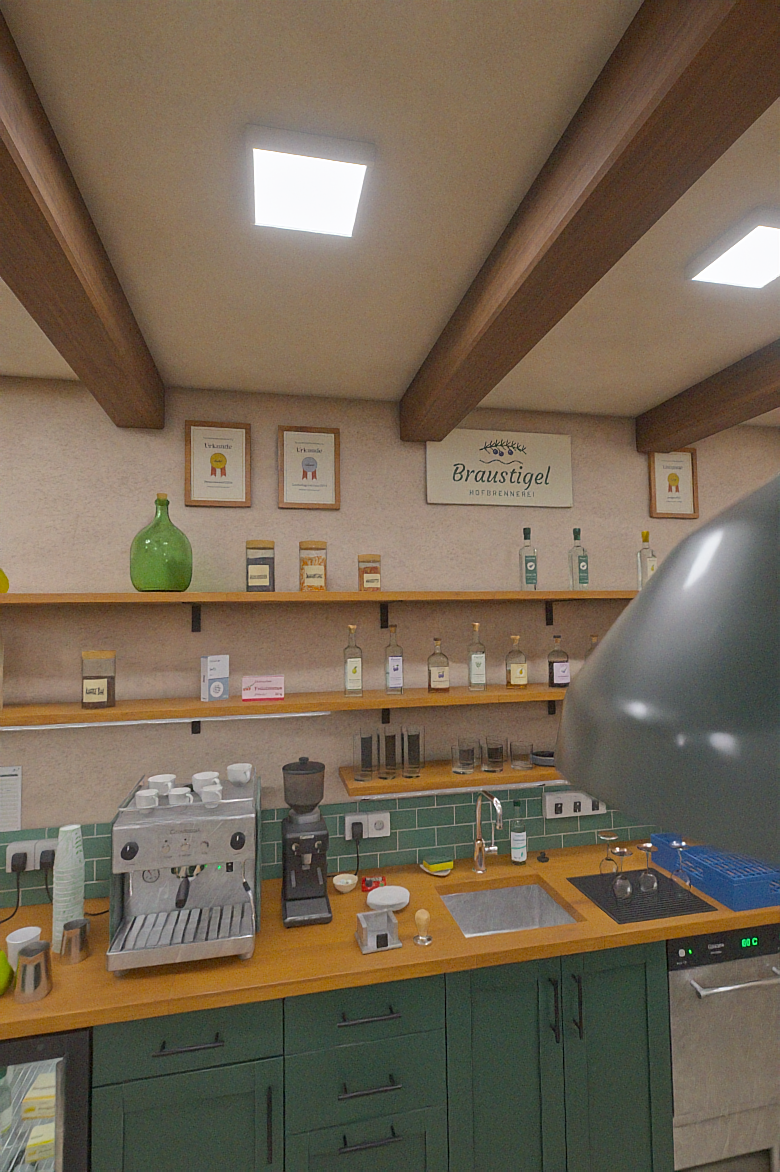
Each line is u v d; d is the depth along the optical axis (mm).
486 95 951
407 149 1059
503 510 2366
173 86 927
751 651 188
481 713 2300
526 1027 1664
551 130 1022
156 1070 1447
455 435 2319
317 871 1861
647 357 1931
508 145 1053
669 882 2000
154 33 843
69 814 1970
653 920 1771
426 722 2250
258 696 1933
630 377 2092
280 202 1146
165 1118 1453
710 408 2093
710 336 1791
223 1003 1465
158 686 2052
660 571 262
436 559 2294
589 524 2445
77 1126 1395
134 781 2019
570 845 2340
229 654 2108
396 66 899
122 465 2065
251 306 1581
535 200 1134
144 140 1030
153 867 1581
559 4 811
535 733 2344
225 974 1532
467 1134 1603
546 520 2404
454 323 1623
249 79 917
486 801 2275
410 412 2120
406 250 1350
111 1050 1428
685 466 2549
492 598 2038
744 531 223
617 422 2500
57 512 2012
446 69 905
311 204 1153
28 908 1903
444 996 1611
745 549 217
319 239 1306
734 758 174
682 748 188
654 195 966
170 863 1590
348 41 859
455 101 962
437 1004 1605
